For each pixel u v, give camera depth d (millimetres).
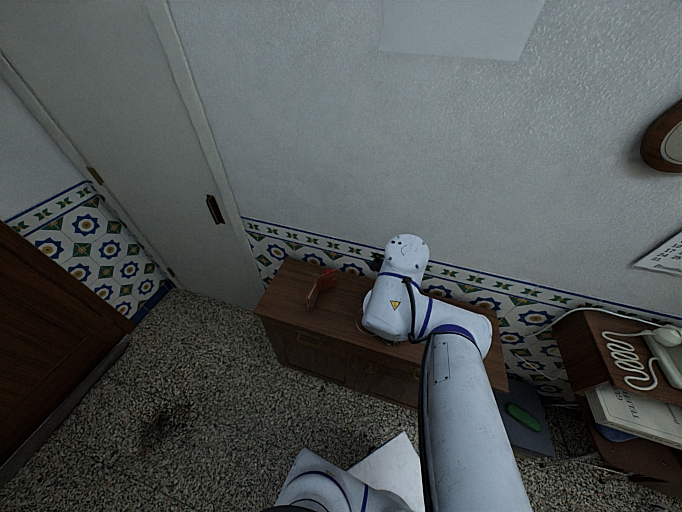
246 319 1861
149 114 899
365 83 627
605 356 782
